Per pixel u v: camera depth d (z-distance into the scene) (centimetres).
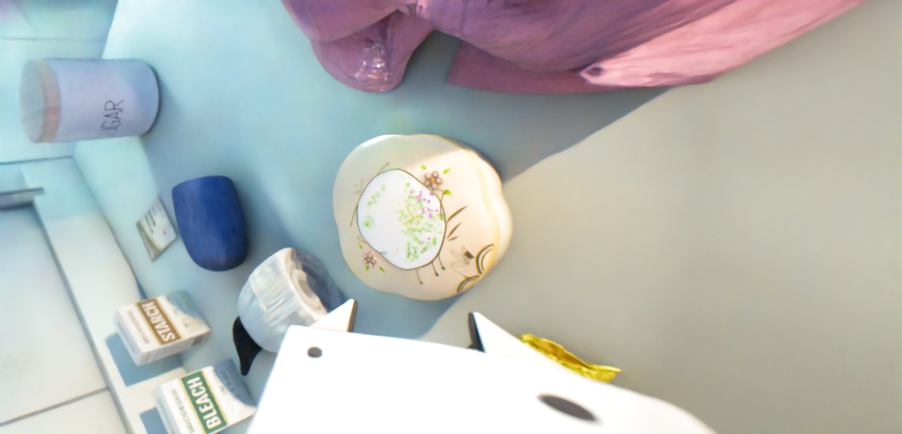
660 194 24.2
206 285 54.7
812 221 23.0
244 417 48.3
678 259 24.3
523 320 27.7
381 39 31.5
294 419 15.7
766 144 23.1
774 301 23.7
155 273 64.2
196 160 53.6
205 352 56.4
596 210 25.1
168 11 54.9
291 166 42.1
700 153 23.6
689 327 24.6
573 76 25.0
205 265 47.4
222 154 49.7
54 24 121.1
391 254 30.3
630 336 25.5
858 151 22.5
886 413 23.6
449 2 23.1
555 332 26.9
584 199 25.3
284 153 42.6
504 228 26.0
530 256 26.9
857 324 23.2
